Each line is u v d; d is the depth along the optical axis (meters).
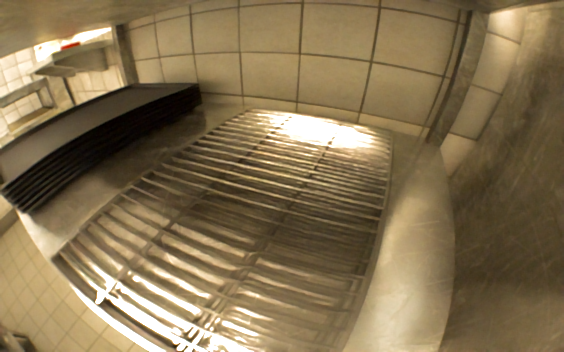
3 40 0.102
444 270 0.194
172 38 0.492
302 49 0.426
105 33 0.511
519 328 0.084
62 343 0.404
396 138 0.449
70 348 0.400
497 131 0.320
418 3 0.257
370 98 0.462
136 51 0.564
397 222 0.260
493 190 0.292
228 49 0.479
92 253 0.192
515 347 0.065
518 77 0.240
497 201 0.269
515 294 0.131
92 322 0.633
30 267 0.782
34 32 0.163
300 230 0.251
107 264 0.185
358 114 0.505
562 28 0.083
